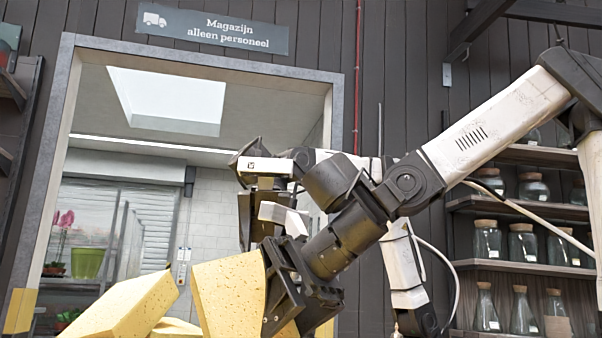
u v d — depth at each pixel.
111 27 2.869
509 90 0.614
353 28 3.188
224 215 8.505
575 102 0.638
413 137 3.069
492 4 2.738
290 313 0.591
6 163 2.458
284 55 3.041
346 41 3.153
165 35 2.916
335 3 3.210
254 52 3.006
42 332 4.649
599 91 0.573
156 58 2.879
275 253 0.623
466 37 2.972
